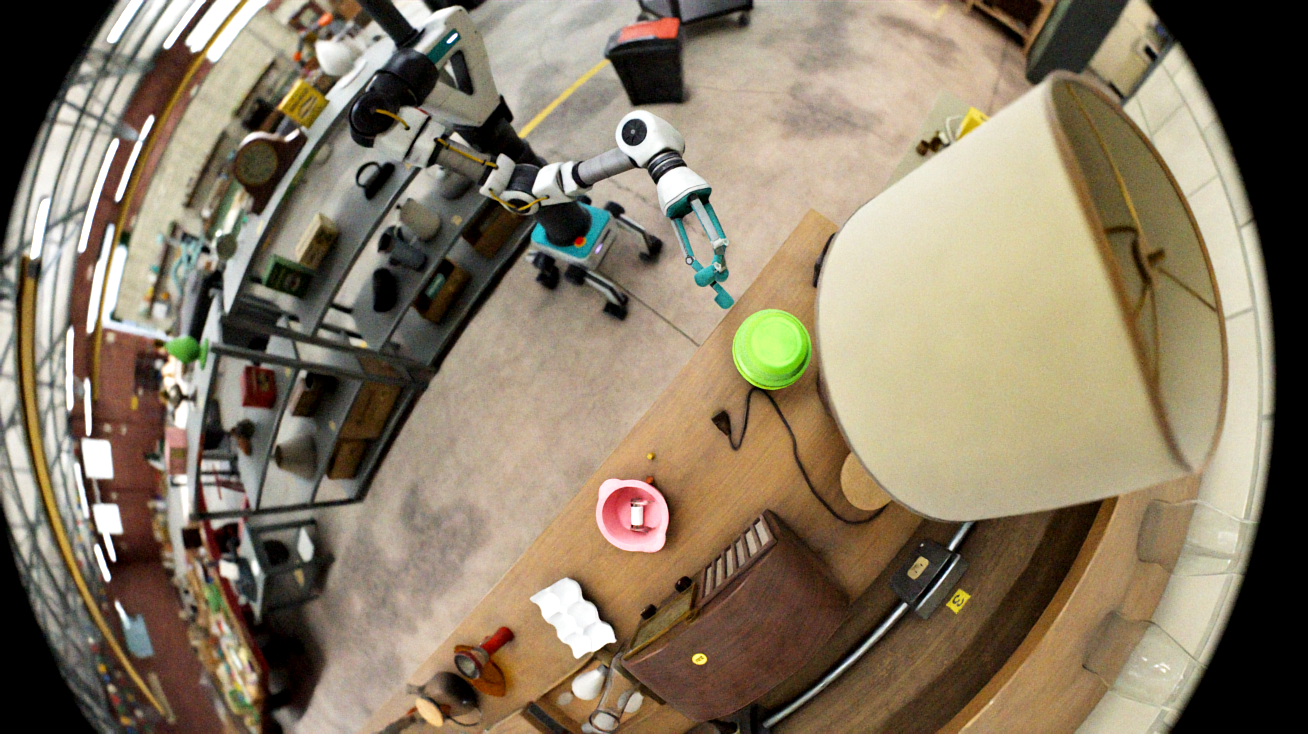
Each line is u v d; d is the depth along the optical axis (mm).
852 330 220
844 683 346
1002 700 103
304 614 2081
